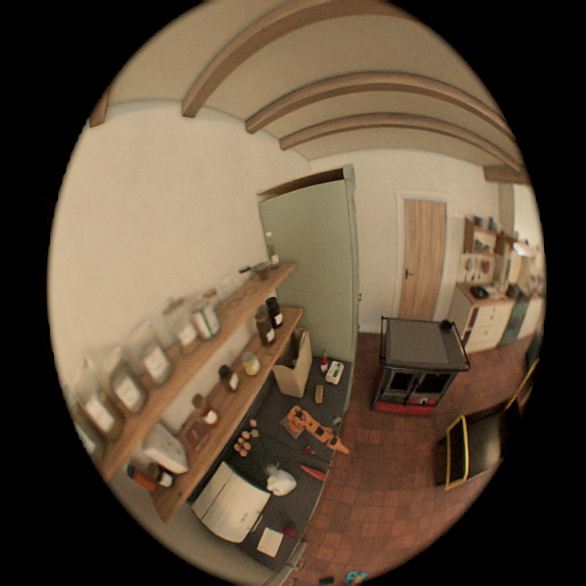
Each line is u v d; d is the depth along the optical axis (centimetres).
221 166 61.1
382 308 221.1
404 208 152.2
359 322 250.8
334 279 89.8
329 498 65.5
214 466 44.6
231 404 51.5
